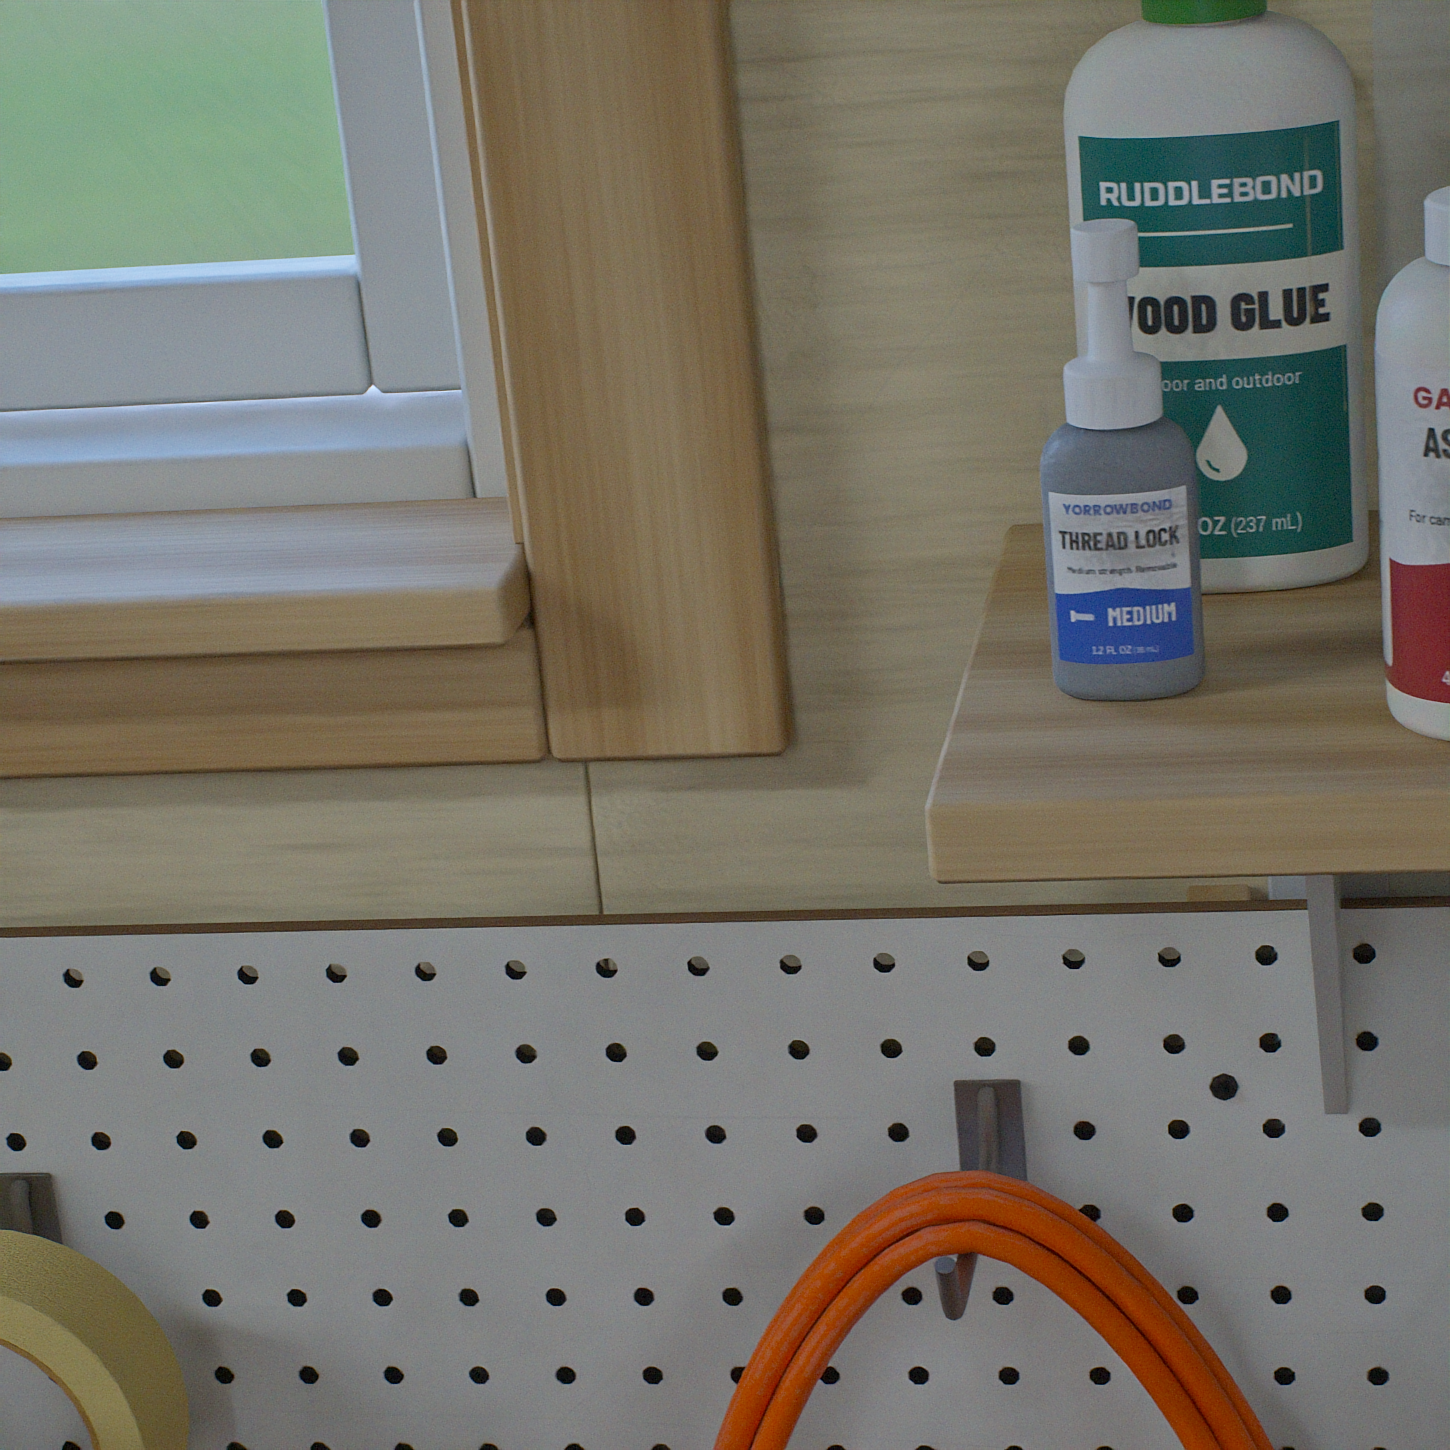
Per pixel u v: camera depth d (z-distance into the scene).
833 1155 0.965
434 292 1.017
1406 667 0.740
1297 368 0.824
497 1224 0.989
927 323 0.903
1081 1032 0.941
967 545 0.923
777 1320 0.916
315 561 0.944
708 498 0.915
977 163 0.887
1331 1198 0.947
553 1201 0.983
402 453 0.991
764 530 0.918
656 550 0.922
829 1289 0.899
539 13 0.877
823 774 0.952
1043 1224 0.885
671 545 0.921
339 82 0.999
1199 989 0.931
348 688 0.950
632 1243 0.984
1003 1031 0.944
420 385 1.028
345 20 0.992
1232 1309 0.963
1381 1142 0.939
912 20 0.877
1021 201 0.889
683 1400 1.000
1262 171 0.808
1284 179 0.809
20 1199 1.001
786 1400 0.907
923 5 0.875
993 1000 0.941
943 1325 0.979
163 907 0.997
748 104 0.890
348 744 0.956
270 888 0.989
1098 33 0.871
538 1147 0.978
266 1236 1.001
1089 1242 0.888
